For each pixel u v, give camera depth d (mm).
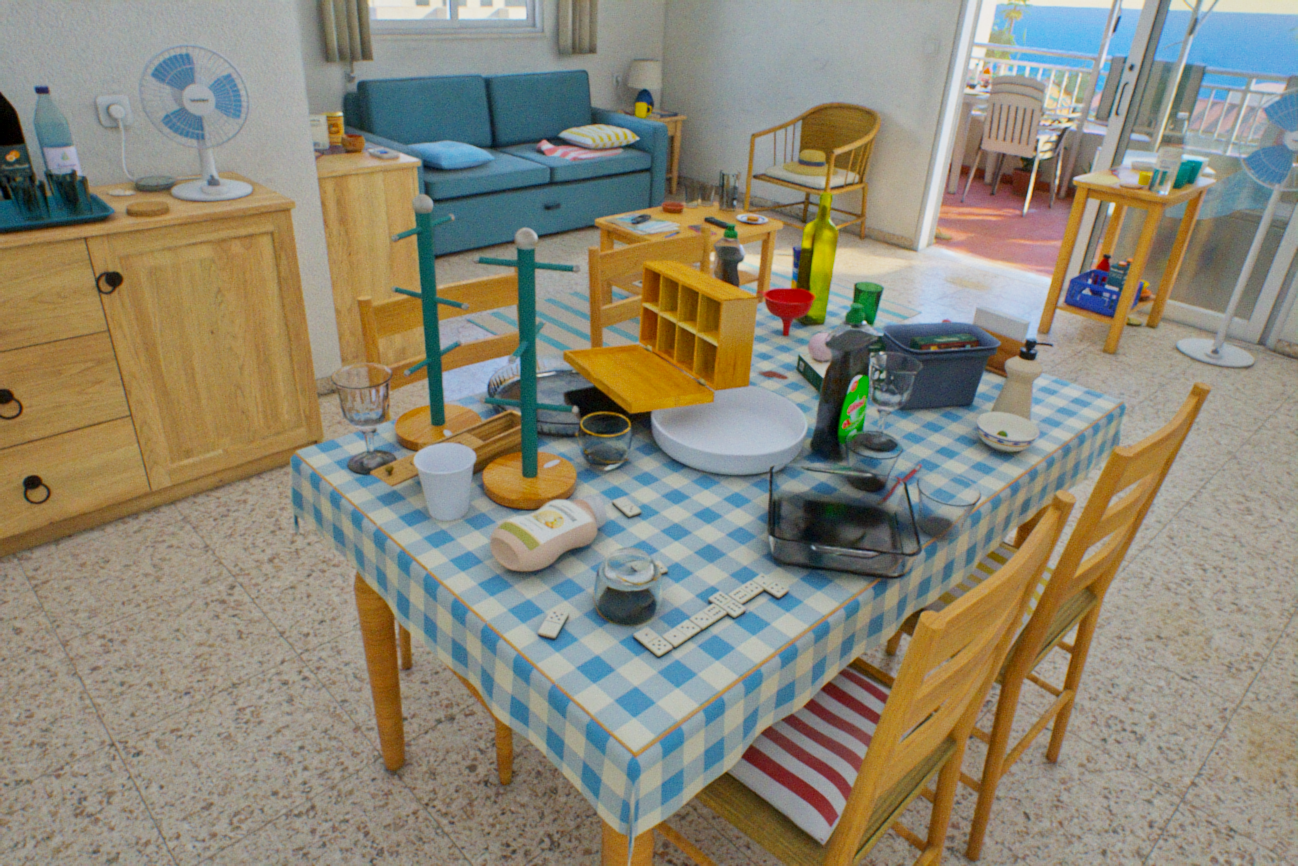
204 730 1876
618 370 1690
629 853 998
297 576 2345
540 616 1133
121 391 2373
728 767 1084
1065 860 1708
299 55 2776
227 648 2095
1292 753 1981
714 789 1270
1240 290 3984
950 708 1160
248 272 2491
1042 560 1155
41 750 1808
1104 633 2315
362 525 1315
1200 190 3964
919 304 4554
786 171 5274
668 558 1257
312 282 3092
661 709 1003
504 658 1093
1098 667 2198
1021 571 1042
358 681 2024
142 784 1749
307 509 1470
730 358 1561
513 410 1530
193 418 2540
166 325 2390
